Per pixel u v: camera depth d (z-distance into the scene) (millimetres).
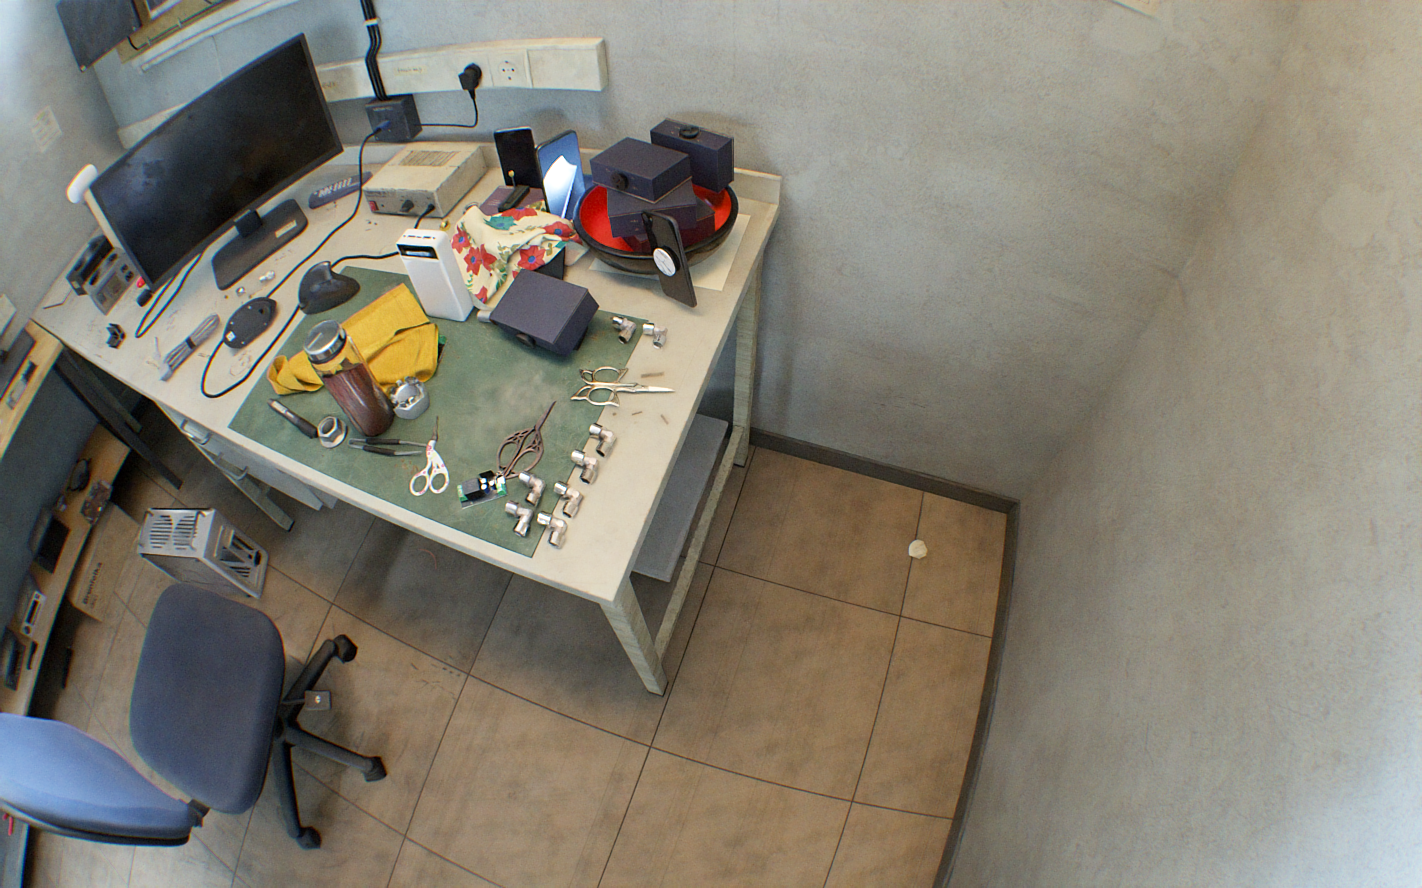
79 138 991
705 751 1237
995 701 1204
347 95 963
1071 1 531
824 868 1085
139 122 1103
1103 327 959
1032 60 634
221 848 970
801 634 1378
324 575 1434
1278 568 439
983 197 857
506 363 790
